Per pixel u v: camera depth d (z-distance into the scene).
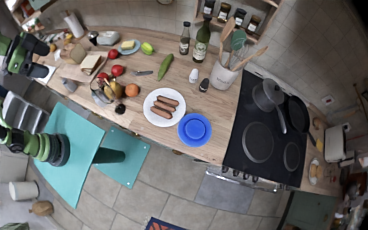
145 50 0.609
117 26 0.686
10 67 0.094
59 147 0.433
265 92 0.484
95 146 0.499
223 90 0.578
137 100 0.556
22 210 0.571
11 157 0.811
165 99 0.521
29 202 0.823
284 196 1.139
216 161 0.477
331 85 0.314
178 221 1.120
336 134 0.367
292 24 0.266
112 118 0.529
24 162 1.095
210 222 1.108
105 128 1.442
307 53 0.318
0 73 0.768
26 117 1.084
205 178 1.279
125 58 0.640
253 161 0.477
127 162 1.312
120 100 0.556
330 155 0.382
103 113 0.536
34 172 1.171
